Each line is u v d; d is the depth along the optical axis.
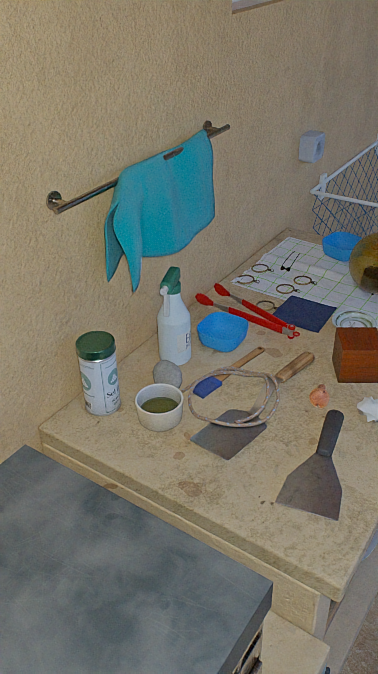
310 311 1.443
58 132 0.970
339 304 1.472
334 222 2.181
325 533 0.938
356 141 2.110
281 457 1.068
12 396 1.068
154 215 1.141
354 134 2.073
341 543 0.923
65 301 1.106
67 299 1.109
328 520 0.958
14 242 0.963
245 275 1.590
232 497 0.998
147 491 1.034
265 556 0.931
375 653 1.695
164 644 0.703
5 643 0.709
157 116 1.164
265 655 0.930
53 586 0.766
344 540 0.927
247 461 1.062
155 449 1.090
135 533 0.827
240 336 1.301
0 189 0.909
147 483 1.027
